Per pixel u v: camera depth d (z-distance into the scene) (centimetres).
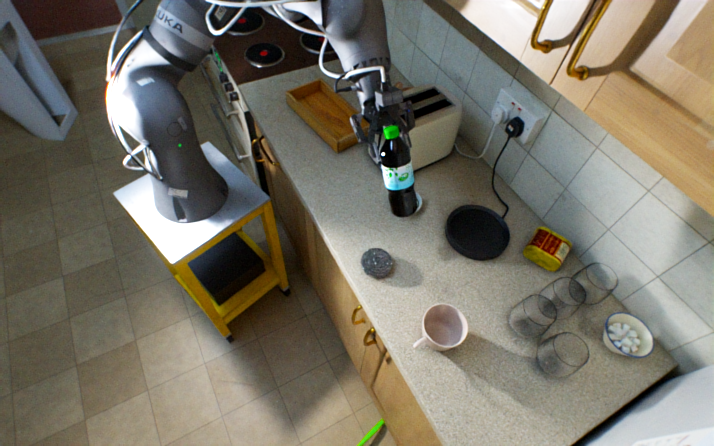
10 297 188.6
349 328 145.7
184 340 181.7
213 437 160.4
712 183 46.6
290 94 134.3
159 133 97.5
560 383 90.3
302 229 153.8
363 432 164.5
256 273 174.4
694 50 43.5
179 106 98.7
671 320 92.4
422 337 94.5
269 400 169.4
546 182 110.2
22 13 323.6
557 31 56.7
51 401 164.5
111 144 247.6
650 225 88.3
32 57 229.1
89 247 206.0
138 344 179.6
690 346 90.6
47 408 163.0
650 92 49.0
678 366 95.2
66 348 176.8
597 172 95.0
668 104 47.8
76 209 218.8
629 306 101.2
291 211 161.2
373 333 115.5
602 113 55.3
